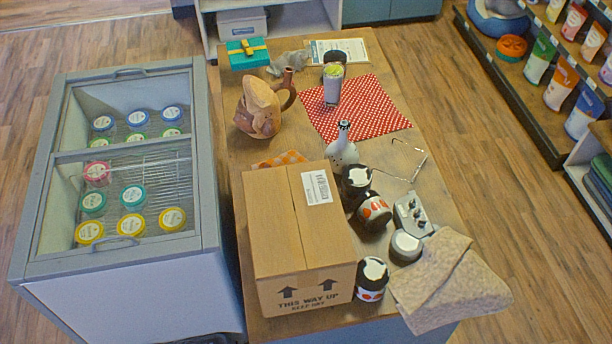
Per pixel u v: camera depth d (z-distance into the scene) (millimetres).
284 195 1104
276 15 3385
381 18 3358
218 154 1826
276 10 3427
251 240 1027
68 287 1322
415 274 1198
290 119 1569
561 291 2129
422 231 1241
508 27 3003
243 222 1310
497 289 1177
